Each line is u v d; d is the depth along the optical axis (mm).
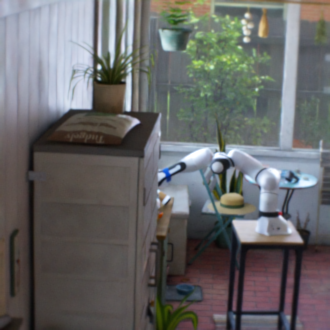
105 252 3396
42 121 3562
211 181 7058
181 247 6776
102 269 3413
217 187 7286
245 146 7542
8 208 3043
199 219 7683
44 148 3312
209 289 6563
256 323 5957
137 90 7355
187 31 5692
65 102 4074
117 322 3463
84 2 4455
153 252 4040
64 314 3473
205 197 7632
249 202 7616
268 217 5403
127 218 3357
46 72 3586
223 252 7402
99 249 3395
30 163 3373
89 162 3317
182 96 9861
